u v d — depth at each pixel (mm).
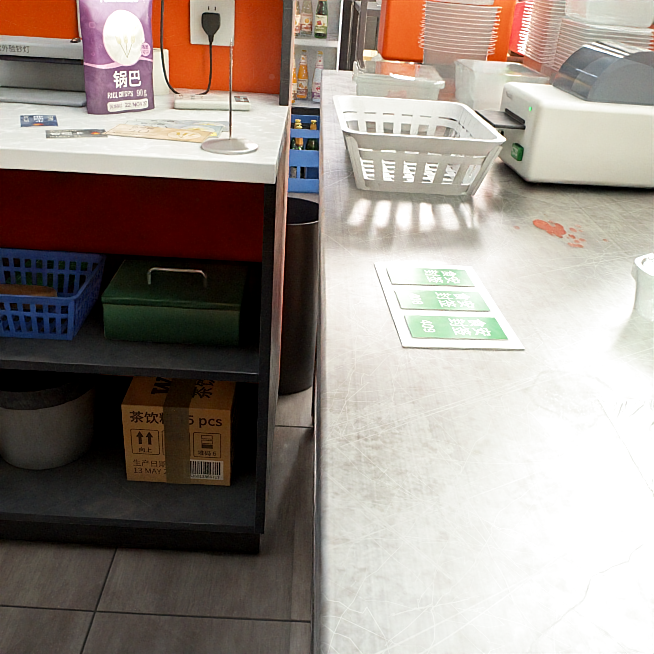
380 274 525
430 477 323
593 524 302
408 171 781
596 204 731
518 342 444
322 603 257
